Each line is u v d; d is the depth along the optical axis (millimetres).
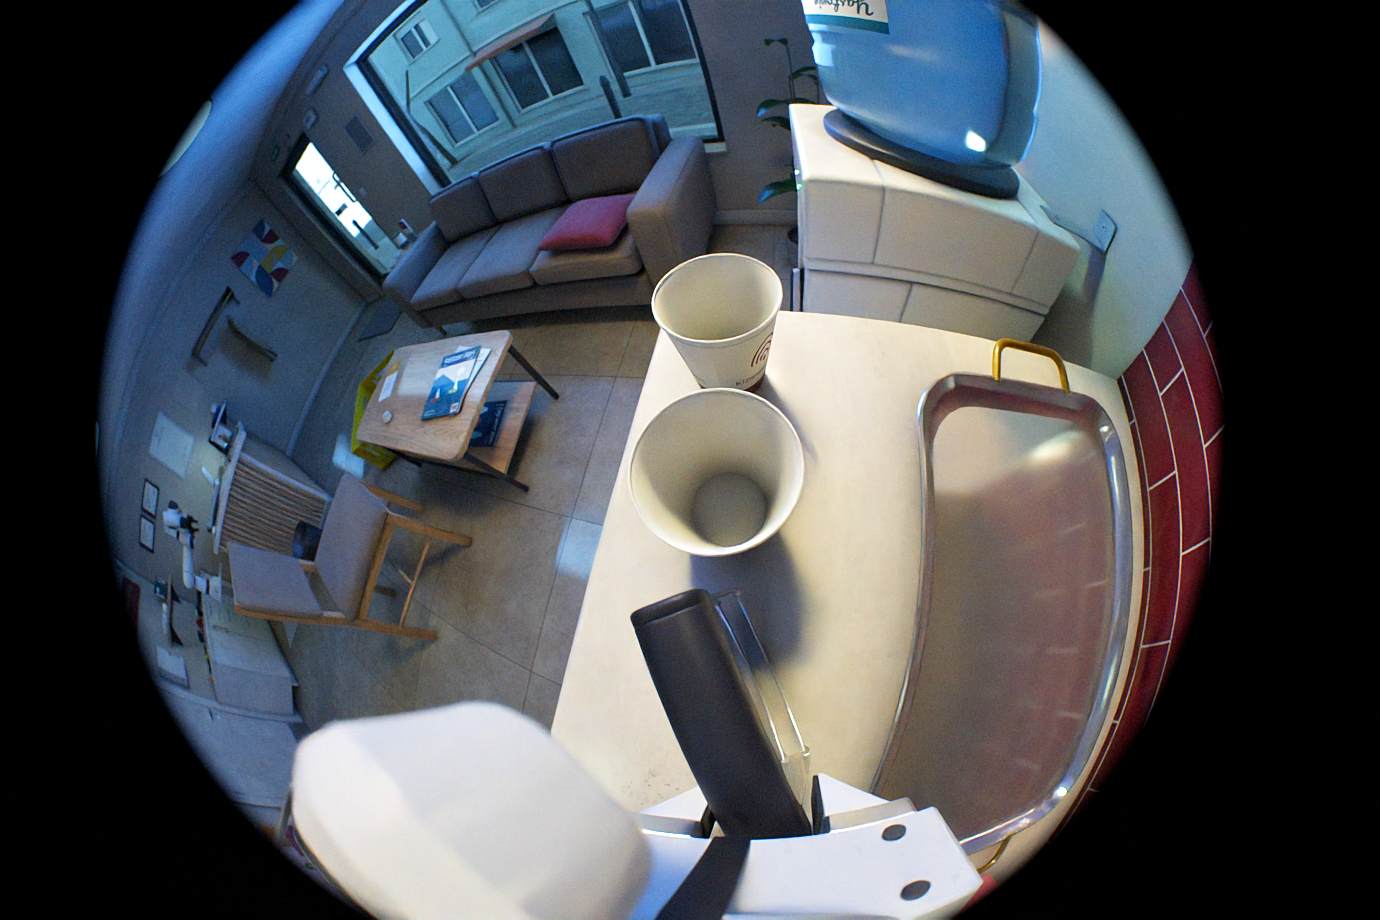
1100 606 82
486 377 1068
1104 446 124
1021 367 187
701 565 207
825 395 231
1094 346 171
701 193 1270
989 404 185
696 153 1169
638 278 1269
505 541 1270
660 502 173
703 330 247
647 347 1484
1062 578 114
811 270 330
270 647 1229
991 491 164
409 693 1058
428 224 2029
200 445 1205
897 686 139
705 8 636
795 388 239
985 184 168
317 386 2683
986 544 152
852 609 170
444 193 1465
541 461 1381
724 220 1728
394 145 1306
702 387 243
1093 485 123
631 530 228
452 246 1752
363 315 3040
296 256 2010
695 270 208
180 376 865
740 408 163
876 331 240
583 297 1431
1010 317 254
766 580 192
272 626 1528
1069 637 91
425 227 2058
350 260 2457
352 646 1235
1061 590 111
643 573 213
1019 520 148
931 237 231
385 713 1023
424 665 1109
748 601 190
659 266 1163
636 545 223
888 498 190
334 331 2790
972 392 189
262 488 1152
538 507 1295
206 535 1188
